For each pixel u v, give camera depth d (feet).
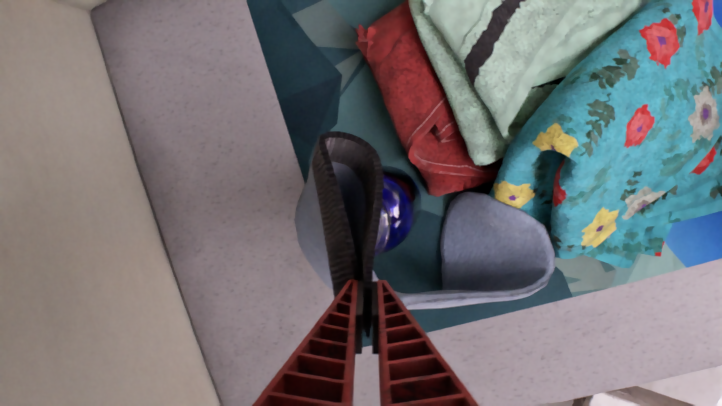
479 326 1.341
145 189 1.539
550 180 1.143
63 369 1.094
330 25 1.324
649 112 0.993
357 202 0.793
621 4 1.058
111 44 1.473
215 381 1.541
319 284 1.424
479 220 1.246
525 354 1.324
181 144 1.463
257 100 1.395
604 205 1.090
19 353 1.006
